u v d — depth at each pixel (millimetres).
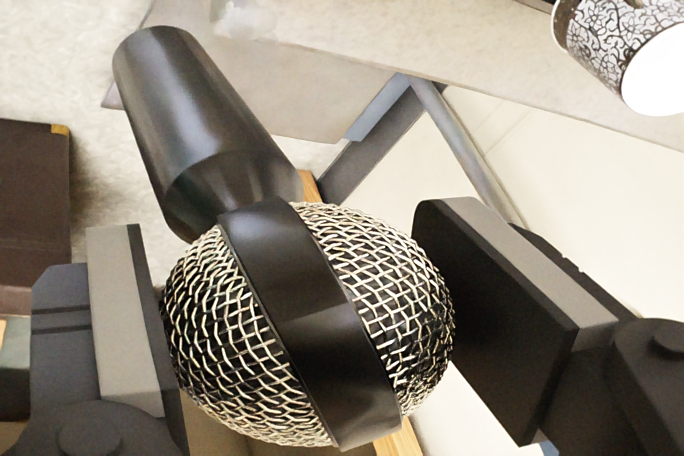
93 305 68
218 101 124
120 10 948
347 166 1338
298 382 74
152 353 62
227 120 117
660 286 761
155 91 131
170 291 83
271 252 76
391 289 78
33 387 61
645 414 58
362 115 1218
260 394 75
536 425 79
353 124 1233
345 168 1343
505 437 920
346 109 1173
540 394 75
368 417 76
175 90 128
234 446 1519
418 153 1172
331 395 73
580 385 70
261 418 77
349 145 1342
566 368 73
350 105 1167
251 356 75
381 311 77
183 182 107
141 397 57
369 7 352
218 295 76
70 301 75
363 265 79
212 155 107
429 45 386
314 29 357
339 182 1353
